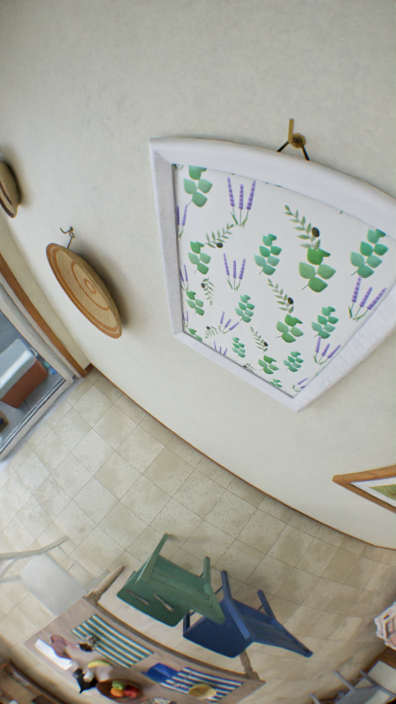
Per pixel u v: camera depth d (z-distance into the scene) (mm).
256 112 114
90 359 1907
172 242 262
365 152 92
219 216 203
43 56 98
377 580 817
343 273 164
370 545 1068
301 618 763
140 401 1640
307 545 1204
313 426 383
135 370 965
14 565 926
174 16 52
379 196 97
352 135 88
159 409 1331
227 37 64
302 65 64
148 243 315
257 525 1354
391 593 651
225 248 229
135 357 809
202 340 403
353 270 155
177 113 144
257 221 183
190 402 774
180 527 1361
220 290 282
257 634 385
